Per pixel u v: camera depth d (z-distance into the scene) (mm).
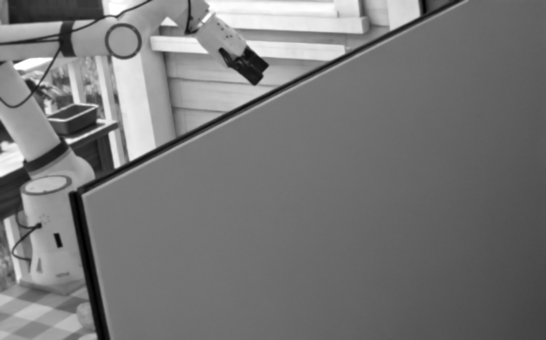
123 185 1191
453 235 1746
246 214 1353
